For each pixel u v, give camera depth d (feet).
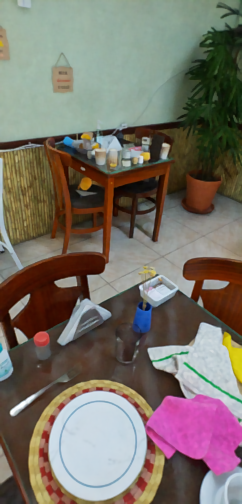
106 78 7.684
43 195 8.155
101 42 7.137
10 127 6.712
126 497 1.793
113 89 7.979
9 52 6.000
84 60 7.076
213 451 1.992
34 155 7.408
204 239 9.303
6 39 5.825
